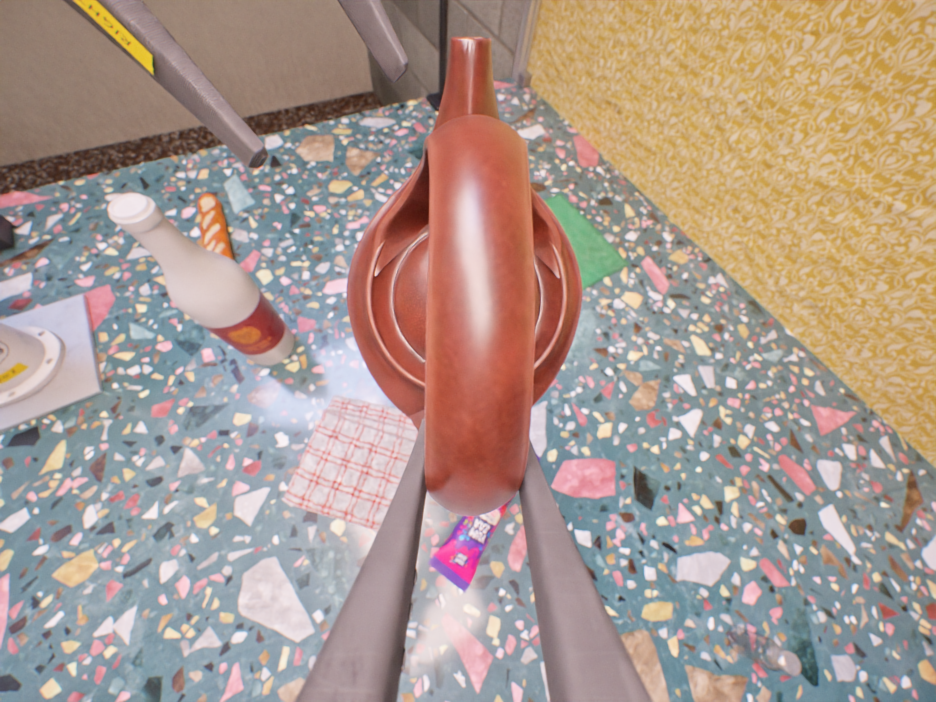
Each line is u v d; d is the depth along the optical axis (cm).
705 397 57.4
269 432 48.7
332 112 212.2
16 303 53.7
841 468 54.1
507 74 110.9
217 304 37.6
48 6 140.0
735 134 59.3
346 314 58.1
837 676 42.3
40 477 43.9
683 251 72.0
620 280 66.9
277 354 51.1
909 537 50.4
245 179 69.6
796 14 47.7
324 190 70.3
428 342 6.5
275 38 181.5
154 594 39.8
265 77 192.7
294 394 51.4
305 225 65.8
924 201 45.1
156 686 36.5
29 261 57.1
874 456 55.5
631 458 51.8
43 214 61.4
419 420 16.7
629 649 41.6
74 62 154.8
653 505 49.1
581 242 70.2
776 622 44.2
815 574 47.1
